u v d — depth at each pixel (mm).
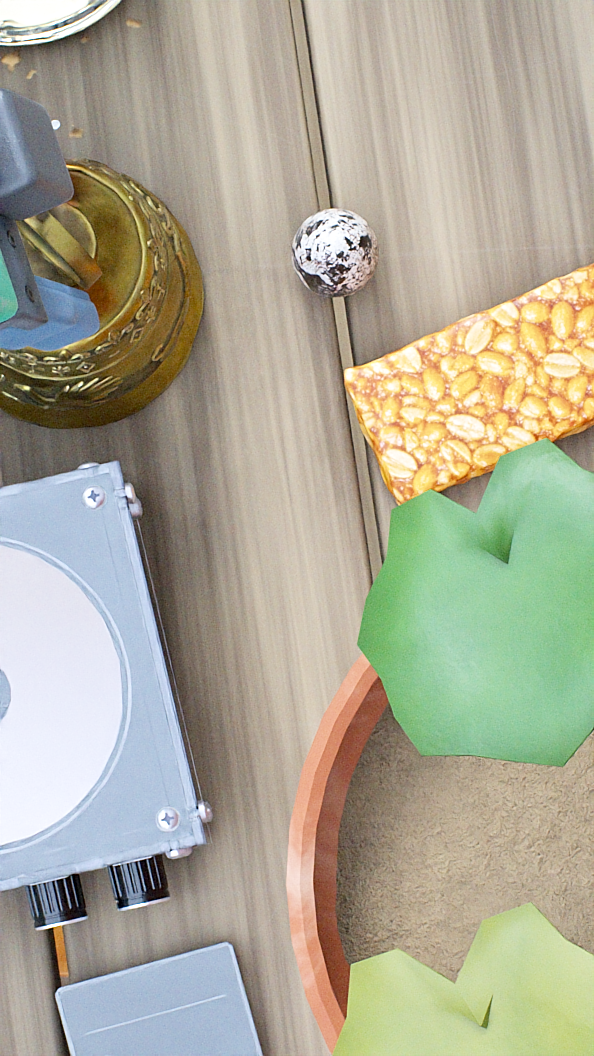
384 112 957
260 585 942
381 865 806
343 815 809
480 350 933
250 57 958
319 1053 929
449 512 729
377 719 811
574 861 807
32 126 759
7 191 750
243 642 941
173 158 955
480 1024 659
